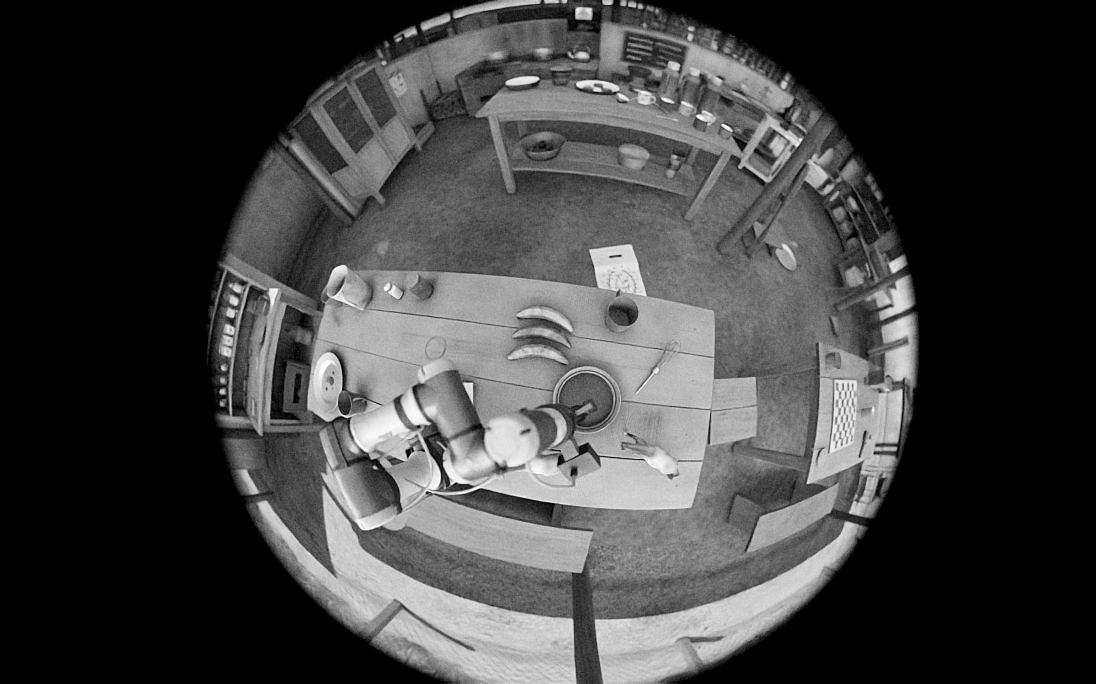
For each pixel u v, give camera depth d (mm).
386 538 1170
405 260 1611
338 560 1026
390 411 287
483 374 696
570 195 1698
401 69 1025
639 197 1697
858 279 1227
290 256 1620
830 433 610
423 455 423
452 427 298
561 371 696
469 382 691
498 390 686
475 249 1607
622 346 708
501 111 922
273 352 801
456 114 2113
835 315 1497
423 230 1665
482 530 849
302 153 683
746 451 1159
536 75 1511
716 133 906
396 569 1099
